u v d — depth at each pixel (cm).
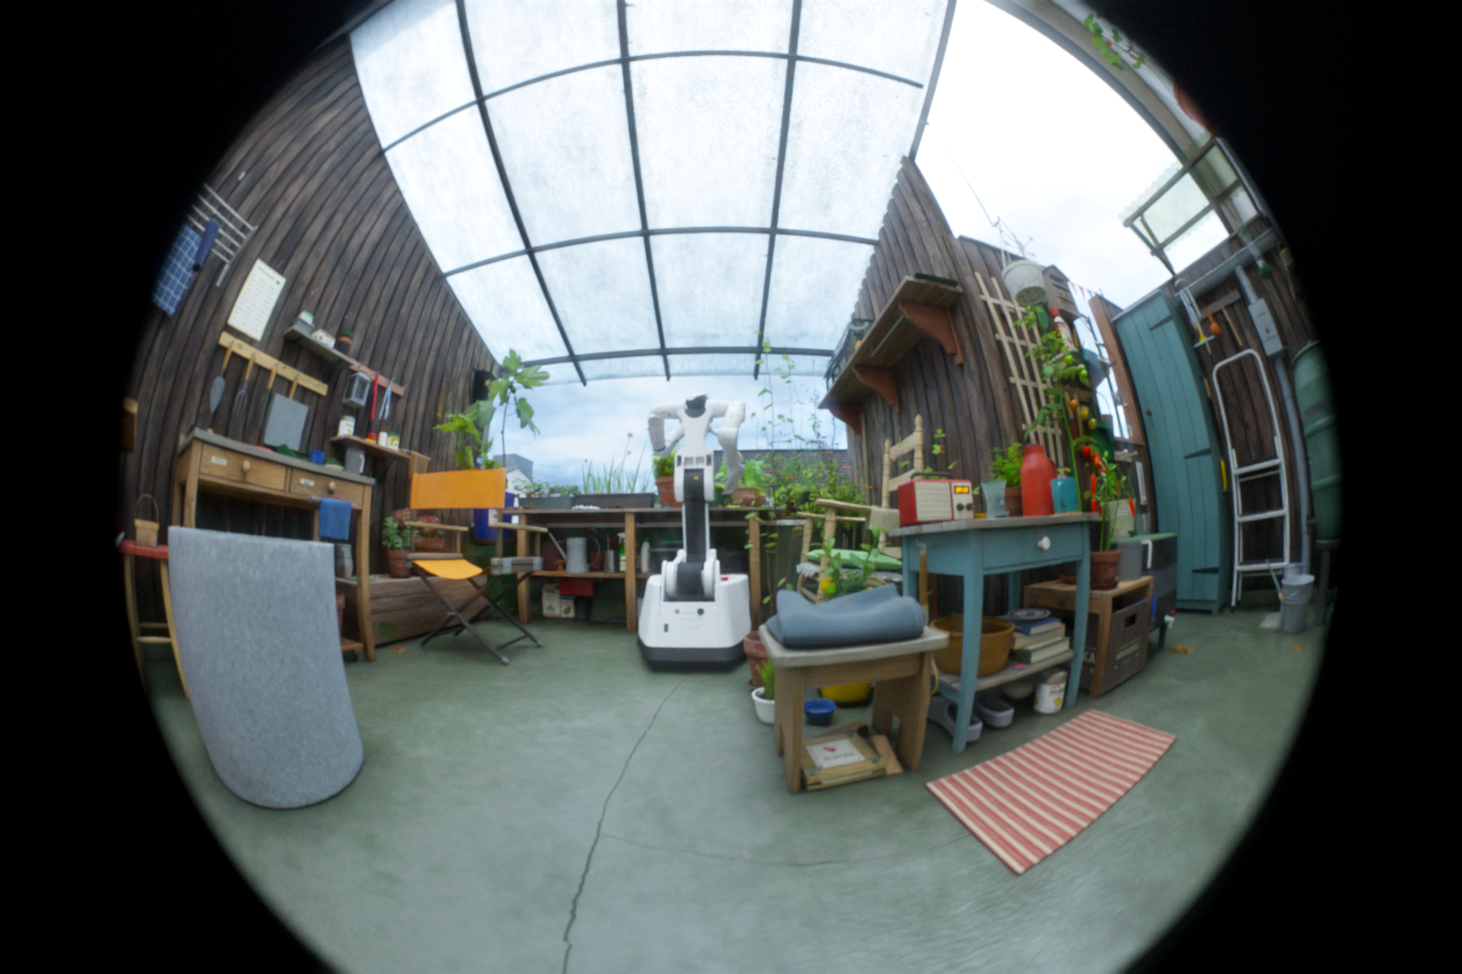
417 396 194.7
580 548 238.3
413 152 98.3
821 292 254.3
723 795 63.1
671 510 232.0
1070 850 22.7
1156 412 110.2
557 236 194.4
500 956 14.3
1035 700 74.6
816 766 68.0
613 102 114.1
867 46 77.9
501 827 42.4
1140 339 110.9
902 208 159.2
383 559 164.8
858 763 66.8
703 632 150.7
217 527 45.5
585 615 255.3
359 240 103.9
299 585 35.9
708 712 107.7
